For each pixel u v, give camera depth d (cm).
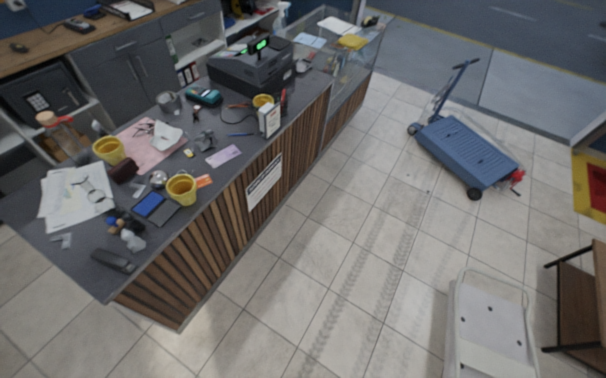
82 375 142.5
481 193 228.7
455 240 212.1
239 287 176.3
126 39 195.0
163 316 121.4
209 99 136.1
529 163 273.6
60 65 171.1
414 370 157.5
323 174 240.2
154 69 224.7
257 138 129.9
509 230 222.4
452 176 253.1
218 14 261.1
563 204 244.8
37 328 153.0
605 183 266.1
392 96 322.8
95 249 87.2
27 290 164.0
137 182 108.8
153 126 128.1
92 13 191.9
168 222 99.6
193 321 162.2
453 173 255.5
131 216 89.2
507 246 213.2
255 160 128.2
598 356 157.6
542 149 288.7
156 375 145.3
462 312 164.6
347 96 225.8
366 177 242.7
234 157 121.4
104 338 153.1
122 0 211.3
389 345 164.0
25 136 171.7
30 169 204.1
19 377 139.8
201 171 115.0
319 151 222.9
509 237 218.4
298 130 158.6
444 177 251.4
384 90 328.6
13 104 160.3
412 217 221.4
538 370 144.8
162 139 122.0
